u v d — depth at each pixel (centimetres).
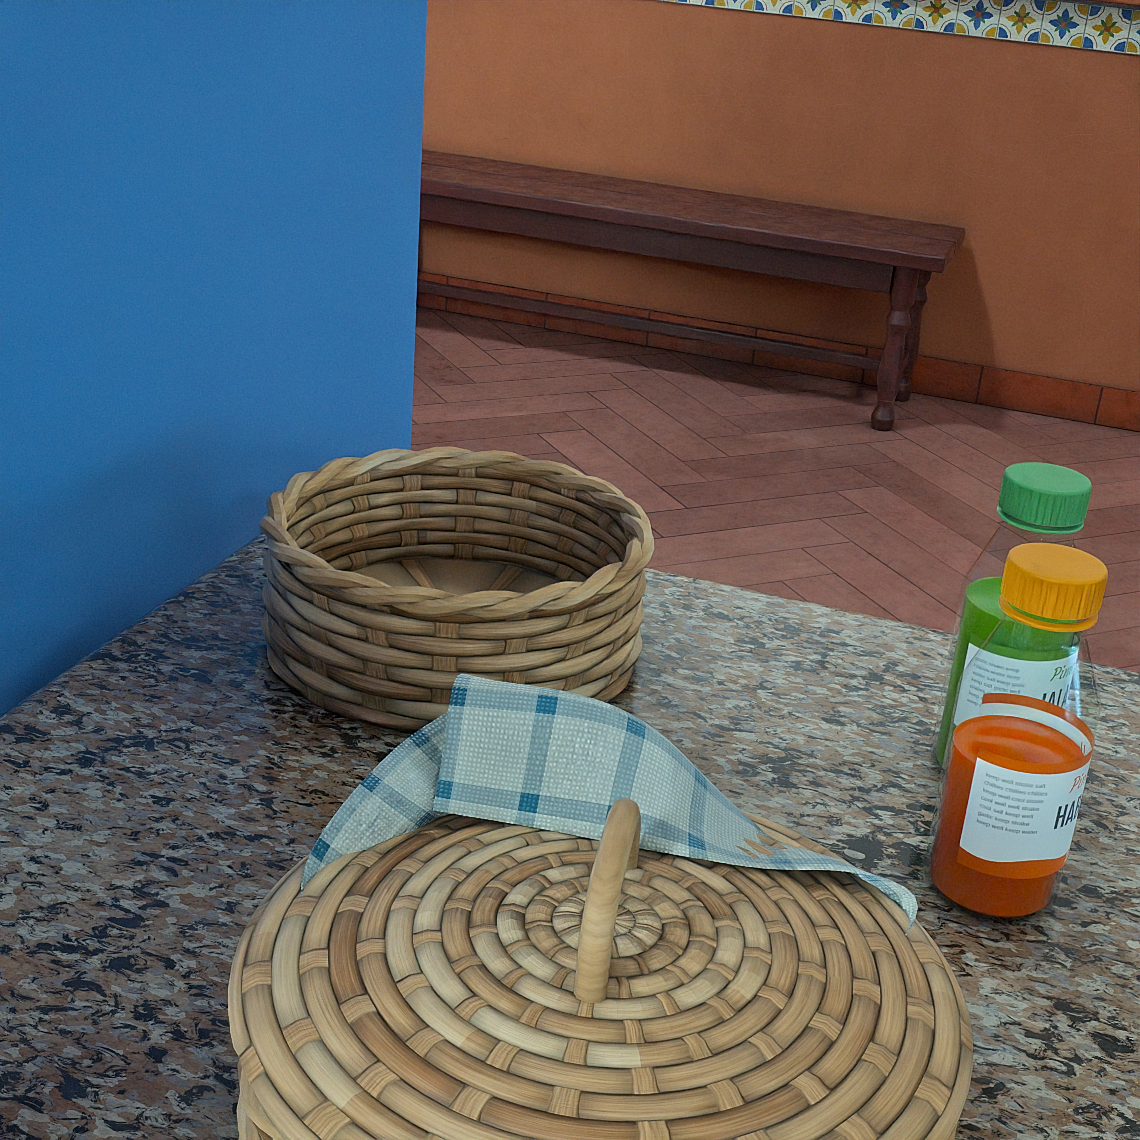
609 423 398.0
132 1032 58.5
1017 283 419.3
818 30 412.9
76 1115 54.7
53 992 60.1
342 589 76.8
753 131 427.6
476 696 54.2
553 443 382.6
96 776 73.3
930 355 433.6
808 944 48.5
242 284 99.4
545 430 390.2
